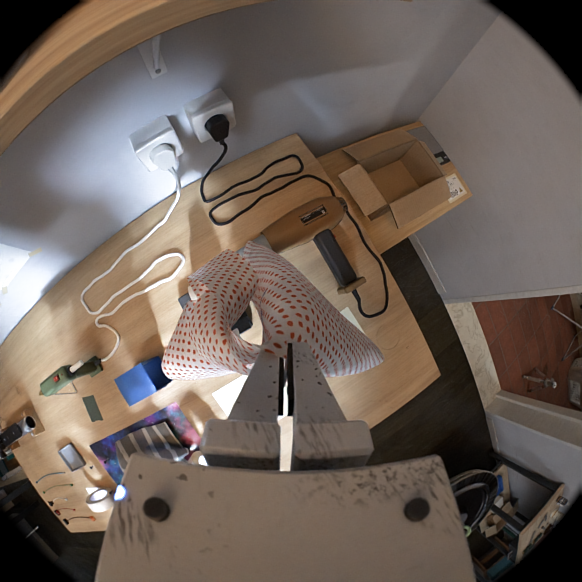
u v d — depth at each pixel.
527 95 0.342
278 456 0.061
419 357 0.563
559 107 0.264
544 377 1.225
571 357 1.446
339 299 0.561
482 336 1.375
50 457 0.475
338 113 0.584
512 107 0.420
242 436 0.064
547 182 0.457
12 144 0.164
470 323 1.374
